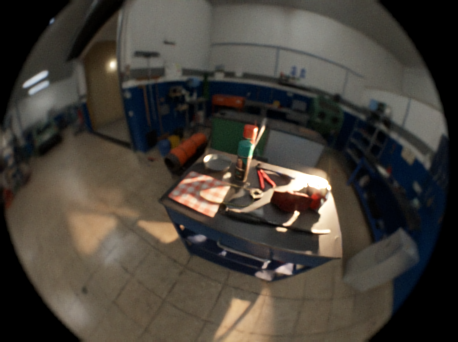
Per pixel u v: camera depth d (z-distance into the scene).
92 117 3.556
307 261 0.387
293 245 0.374
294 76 2.693
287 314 0.564
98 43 2.052
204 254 0.953
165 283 0.790
